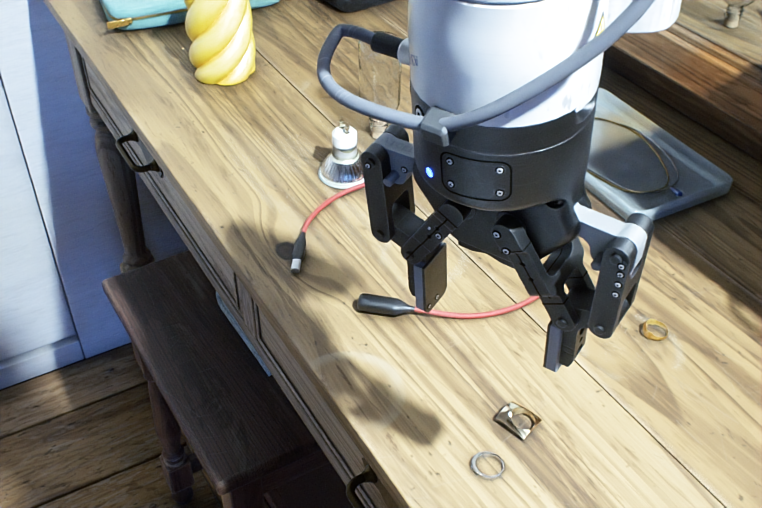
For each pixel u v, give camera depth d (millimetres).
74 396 1622
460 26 315
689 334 678
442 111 344
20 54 1299
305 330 689
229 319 1100
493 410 626
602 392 637
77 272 1568
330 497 1450
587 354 664
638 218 384
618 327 685
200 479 1481
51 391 1632
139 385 1645
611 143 873
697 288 716
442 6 315
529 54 315
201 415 992
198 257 983
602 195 810
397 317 698
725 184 819
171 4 1061
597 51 302
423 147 372
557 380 646
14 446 1540
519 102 321
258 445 959
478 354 667
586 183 825
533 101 330
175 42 1049
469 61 321
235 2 920
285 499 1449
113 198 1386
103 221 1533
